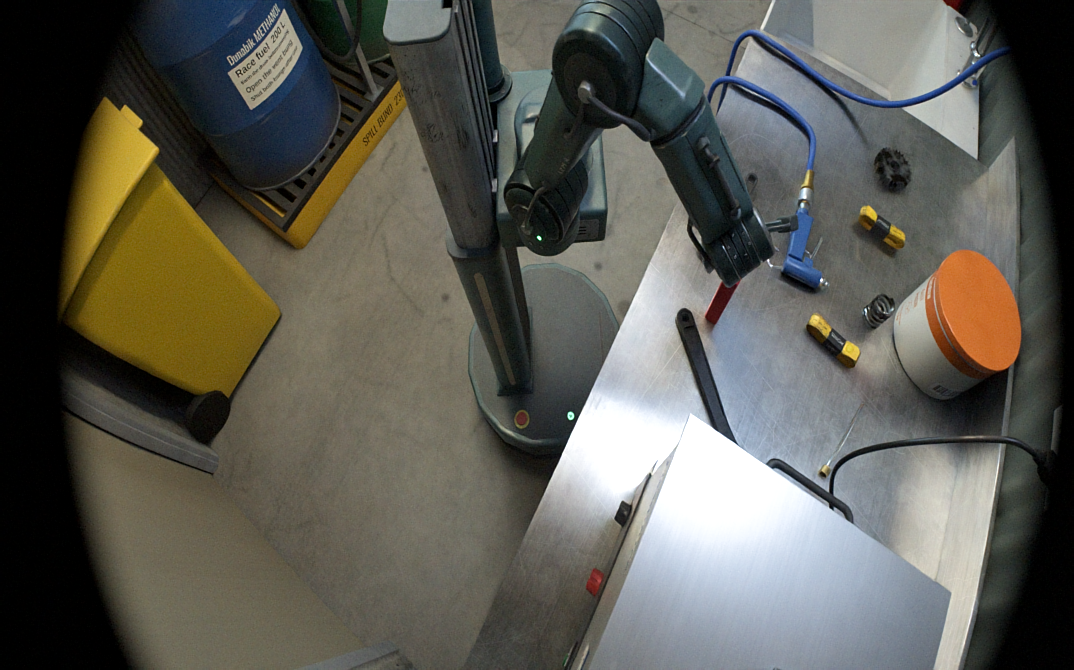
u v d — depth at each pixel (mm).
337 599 1461
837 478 676
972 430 664
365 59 1835
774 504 371
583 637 501
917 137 890
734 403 720
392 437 1635
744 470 381
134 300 1164
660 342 756
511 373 1301
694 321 751
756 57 964
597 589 557
